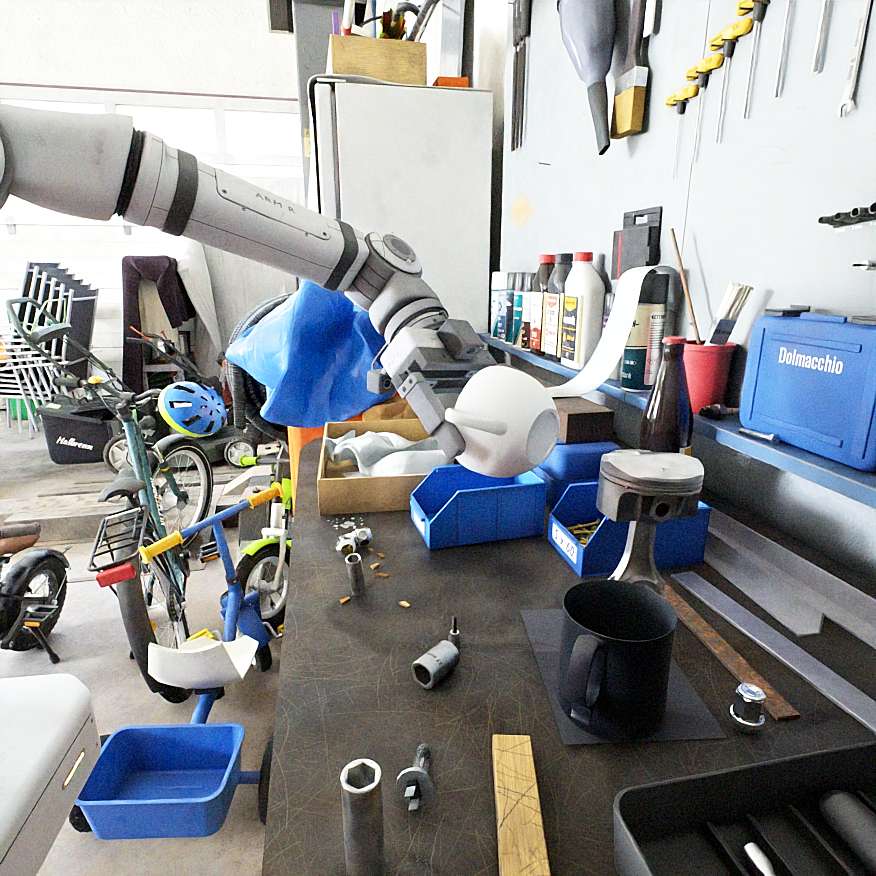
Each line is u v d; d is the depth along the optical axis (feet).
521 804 1.205
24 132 1.329
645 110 3.399
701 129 2.925
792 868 1.078
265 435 14.344
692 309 2.908
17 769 1.790
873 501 1.834
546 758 1.383
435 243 6.101
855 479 1.910
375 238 1.940
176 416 6.310
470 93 5.772
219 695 4.842
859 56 2.052
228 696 5.553
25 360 11.895
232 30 15.649
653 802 1.134
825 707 1.543
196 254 14.824
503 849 1.111
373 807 1.024
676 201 3.160
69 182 1.397
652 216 3.358
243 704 5.451
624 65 3.420
